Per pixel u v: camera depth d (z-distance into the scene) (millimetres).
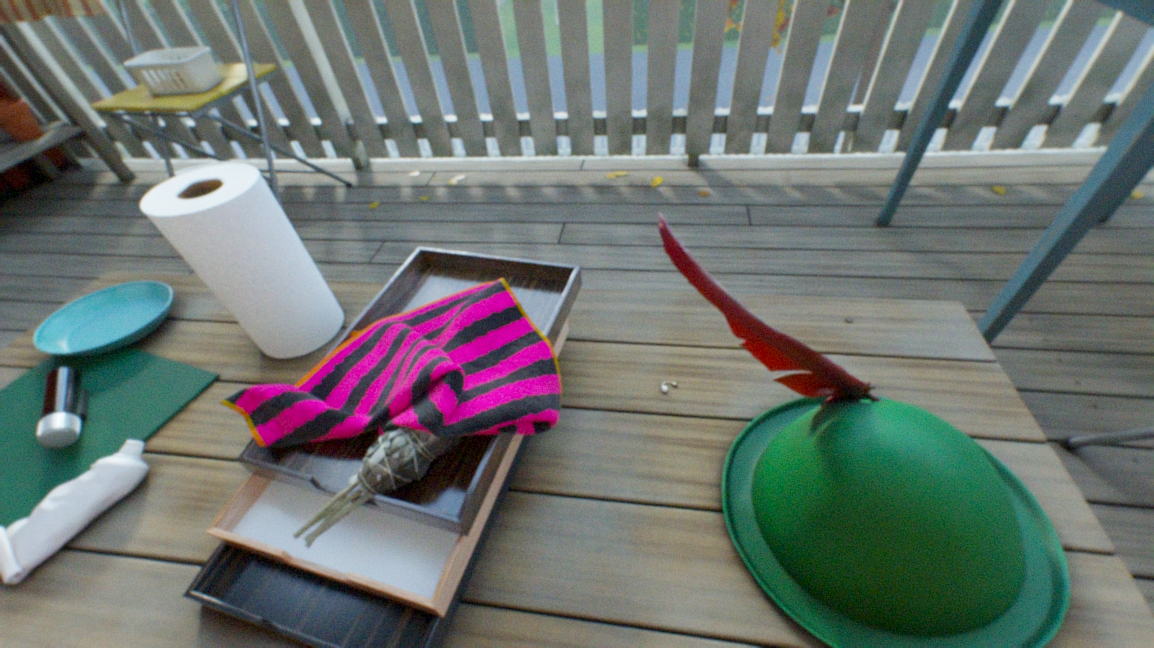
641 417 485
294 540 389
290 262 528
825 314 565
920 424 310
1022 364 1054
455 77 1677
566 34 1530
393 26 1588
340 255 1575
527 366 430
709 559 384
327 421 396
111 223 1852
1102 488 856
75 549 441
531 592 378
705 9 1429
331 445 417
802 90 1547
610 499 429
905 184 1345
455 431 362
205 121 1951
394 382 430
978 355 505
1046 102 1481
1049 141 1556
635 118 1708
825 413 345
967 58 1112
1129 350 1058
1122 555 780
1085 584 353
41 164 2122
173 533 438
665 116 1668
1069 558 366
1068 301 1172
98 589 409
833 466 309
